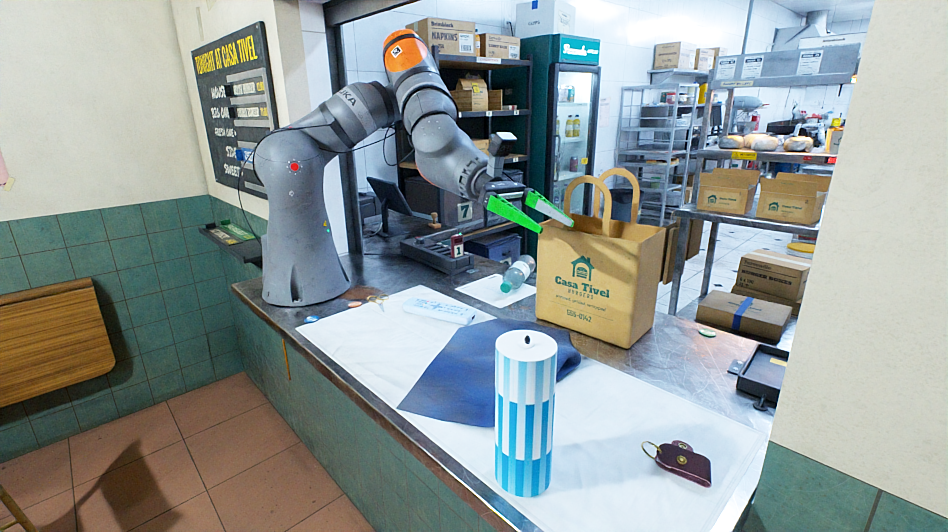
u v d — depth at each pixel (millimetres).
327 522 1621
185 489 1779
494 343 946
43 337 1869
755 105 6286
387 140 2912
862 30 9182
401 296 1200
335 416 1625
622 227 1066
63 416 2055
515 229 3560
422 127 914
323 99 1394
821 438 490
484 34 2787
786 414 510
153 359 2257
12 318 1790
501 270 1472
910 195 396
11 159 1761
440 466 633
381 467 1416
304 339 988
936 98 371
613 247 938
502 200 810
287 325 1055
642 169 5306
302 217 1116
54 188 1865
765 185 2078
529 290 1304
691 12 5445
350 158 1528
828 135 2135
